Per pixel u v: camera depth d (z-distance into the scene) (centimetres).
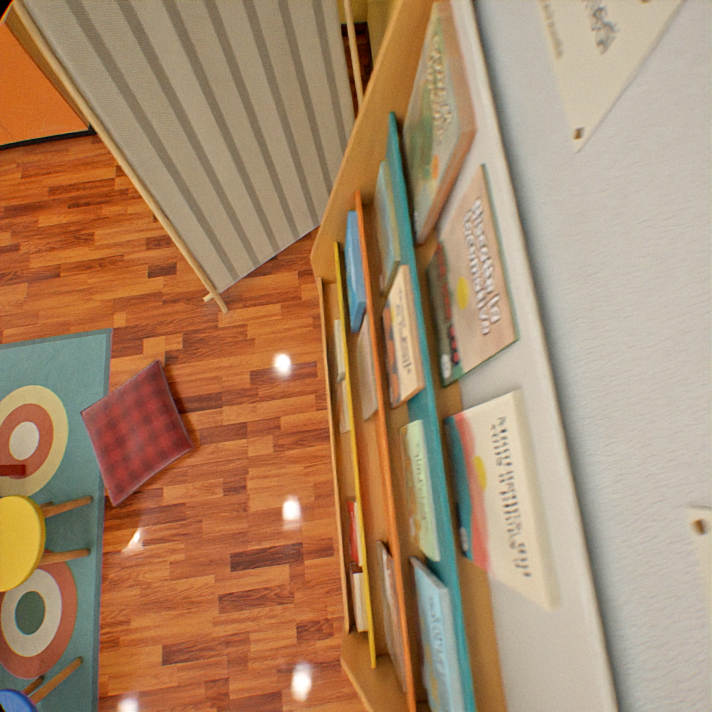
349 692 137.4
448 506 63.4
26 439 154.9
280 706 136.2
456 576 61.1
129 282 170.8
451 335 66.4
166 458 146.9
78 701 135.1
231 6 103.5
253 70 116.9
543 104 42.7
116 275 171.5
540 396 41.7
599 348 37.2
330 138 145.2
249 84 118.9
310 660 139.5
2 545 119.4
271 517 150.1
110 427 146.4
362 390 116.0
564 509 38.7
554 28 38.6
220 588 144.4
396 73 72.1
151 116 108.2
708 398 25.9
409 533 90.4
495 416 50.6
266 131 131.1
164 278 171.4
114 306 168.3
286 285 171.1
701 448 26.8
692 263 26.2
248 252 156.8
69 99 165.2
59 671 137.1
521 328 44.9
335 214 111.5
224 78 113.9
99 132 102.3
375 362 92.6
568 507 38.3
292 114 131.6
